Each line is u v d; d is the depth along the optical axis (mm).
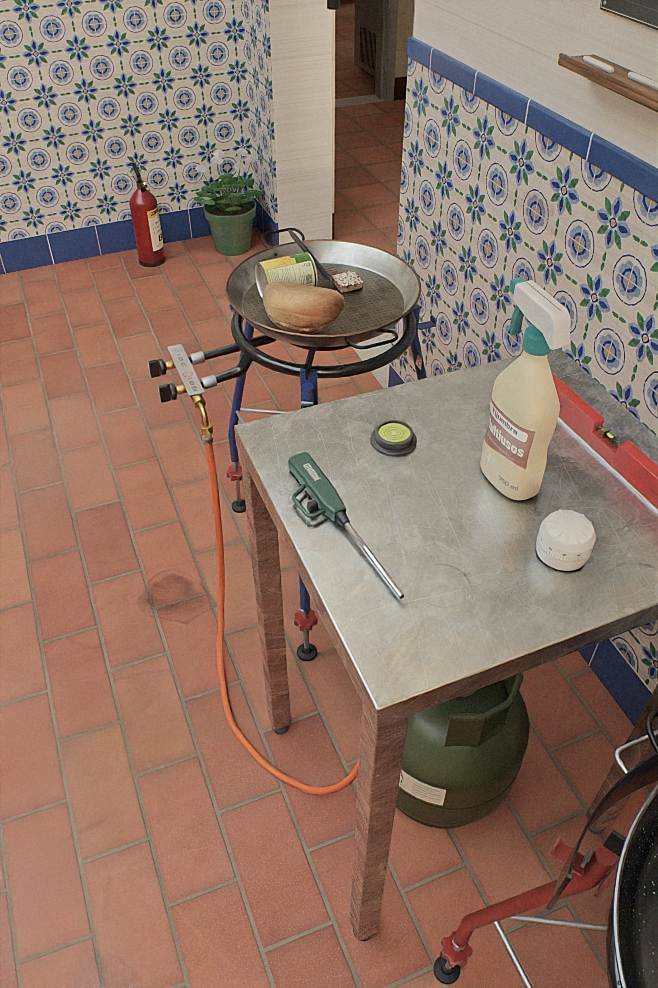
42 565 2035
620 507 1007
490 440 1006
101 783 1603
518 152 1547
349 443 1098
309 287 1388
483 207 1723
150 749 1660
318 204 3220
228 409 2516
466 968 1352
